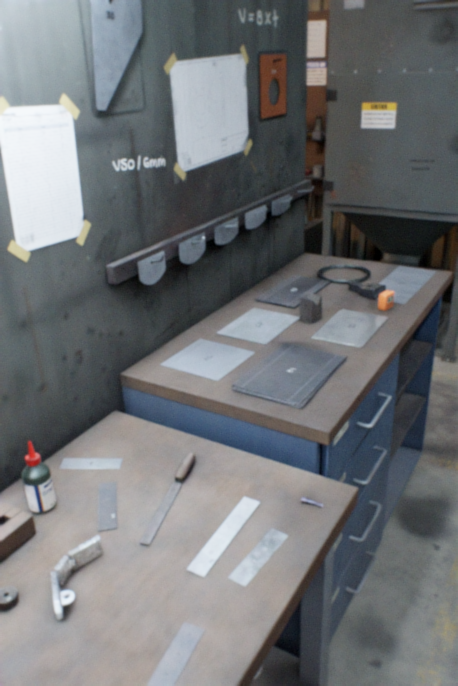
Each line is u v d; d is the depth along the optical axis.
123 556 1.217
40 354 1.445
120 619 1.080
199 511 1.329
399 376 2.272
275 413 1.493
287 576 1.155
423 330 2.515
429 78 3.159
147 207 1.685
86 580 1.164
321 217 4.869
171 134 1.714
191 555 1.213
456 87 3.111
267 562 1.188
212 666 0.990
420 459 2.852
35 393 1.456
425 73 3.159
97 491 1.404
